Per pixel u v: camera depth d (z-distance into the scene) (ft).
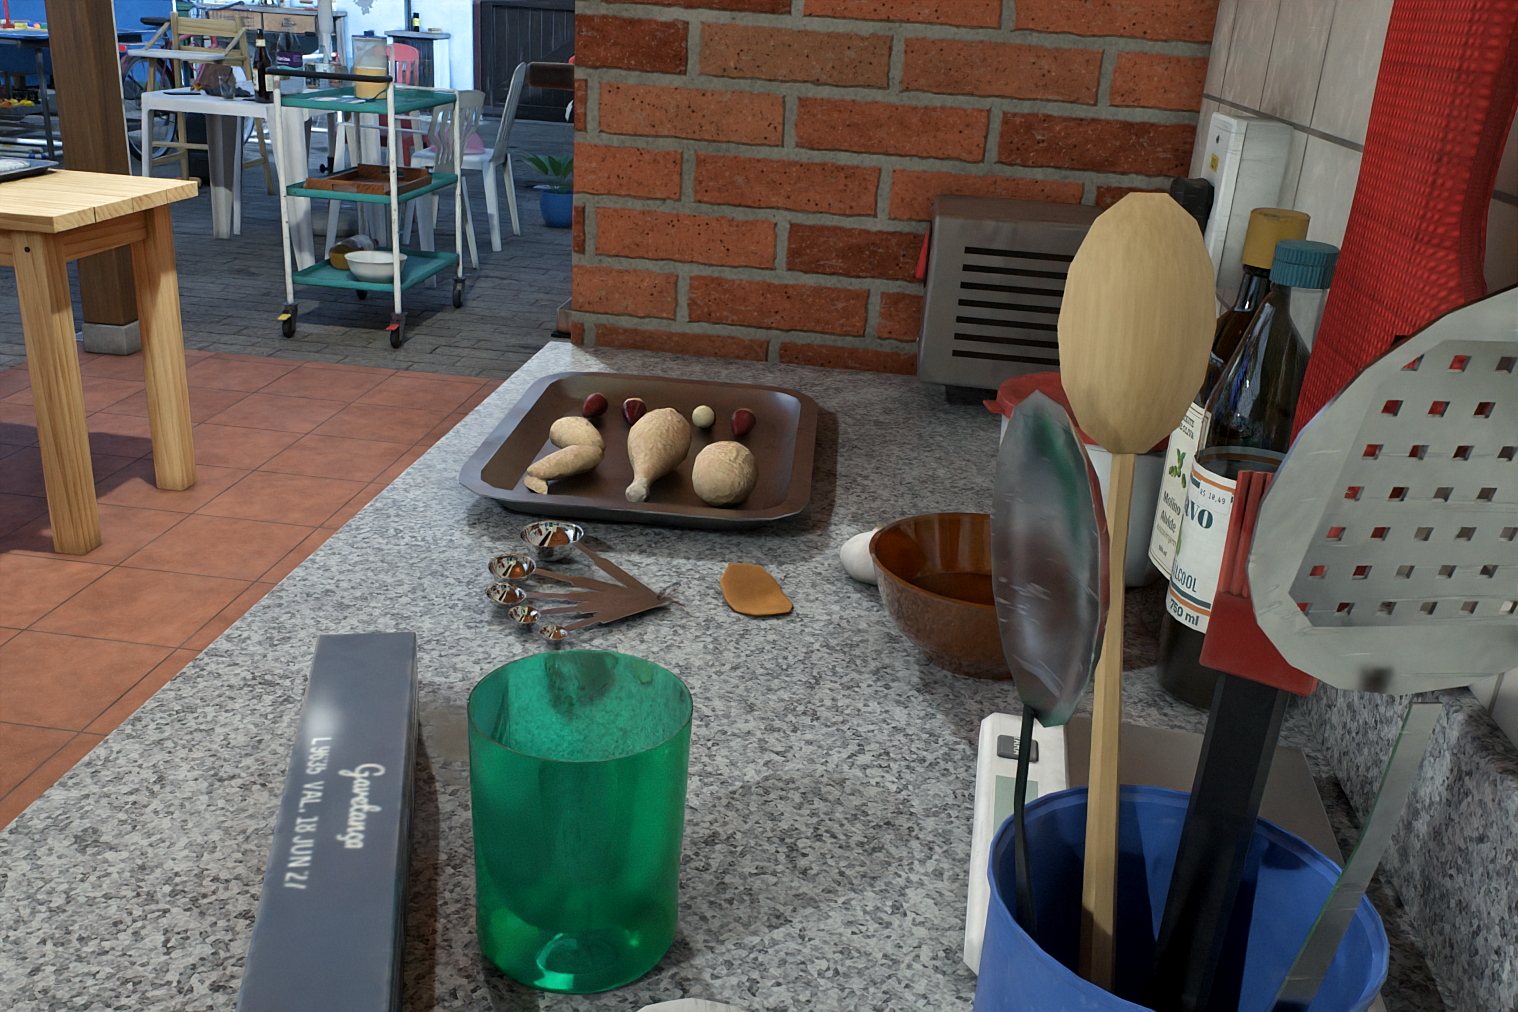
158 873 1.847
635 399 3.840
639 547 3.019
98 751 2.117
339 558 2.860
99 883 1.819
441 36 37.924
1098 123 4.190
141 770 2.075
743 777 2.164
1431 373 0.819
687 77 4.295
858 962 1.767
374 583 2.756
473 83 39.288
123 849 1.891
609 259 4.541
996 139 4.245
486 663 2.467
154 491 10.895
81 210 8.922
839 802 2.115
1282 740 2.387
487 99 39.491
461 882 1.870
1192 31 4.062
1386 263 1.769
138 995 1.629
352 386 13.942
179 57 22.053
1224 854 1.371
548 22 38.631
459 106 18.213
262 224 22.091
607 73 4.321
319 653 2.121
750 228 4.444
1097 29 4.093
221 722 2.220
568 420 3.542
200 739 2.168
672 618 2.691
